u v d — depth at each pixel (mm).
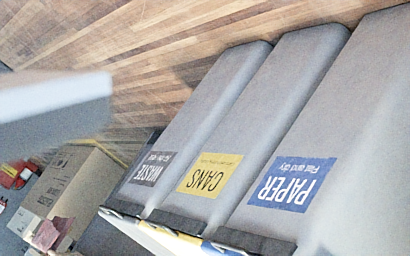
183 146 1443
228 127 1323
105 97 84
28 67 3267
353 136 941
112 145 3753
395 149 944
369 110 956
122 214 1423
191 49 1857
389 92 959
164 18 1775
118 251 2328
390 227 930
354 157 912
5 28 2857
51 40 2598
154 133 2874
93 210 4089
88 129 81
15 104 67
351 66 1102
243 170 1153
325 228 866
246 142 1215
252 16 1482
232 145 1251
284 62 1341
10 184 7089
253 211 1016
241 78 1502
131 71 2351
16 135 67
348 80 1075
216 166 1237
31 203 4456
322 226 867
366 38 1132
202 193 1202
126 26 1990
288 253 851
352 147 925
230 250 973
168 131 1596
